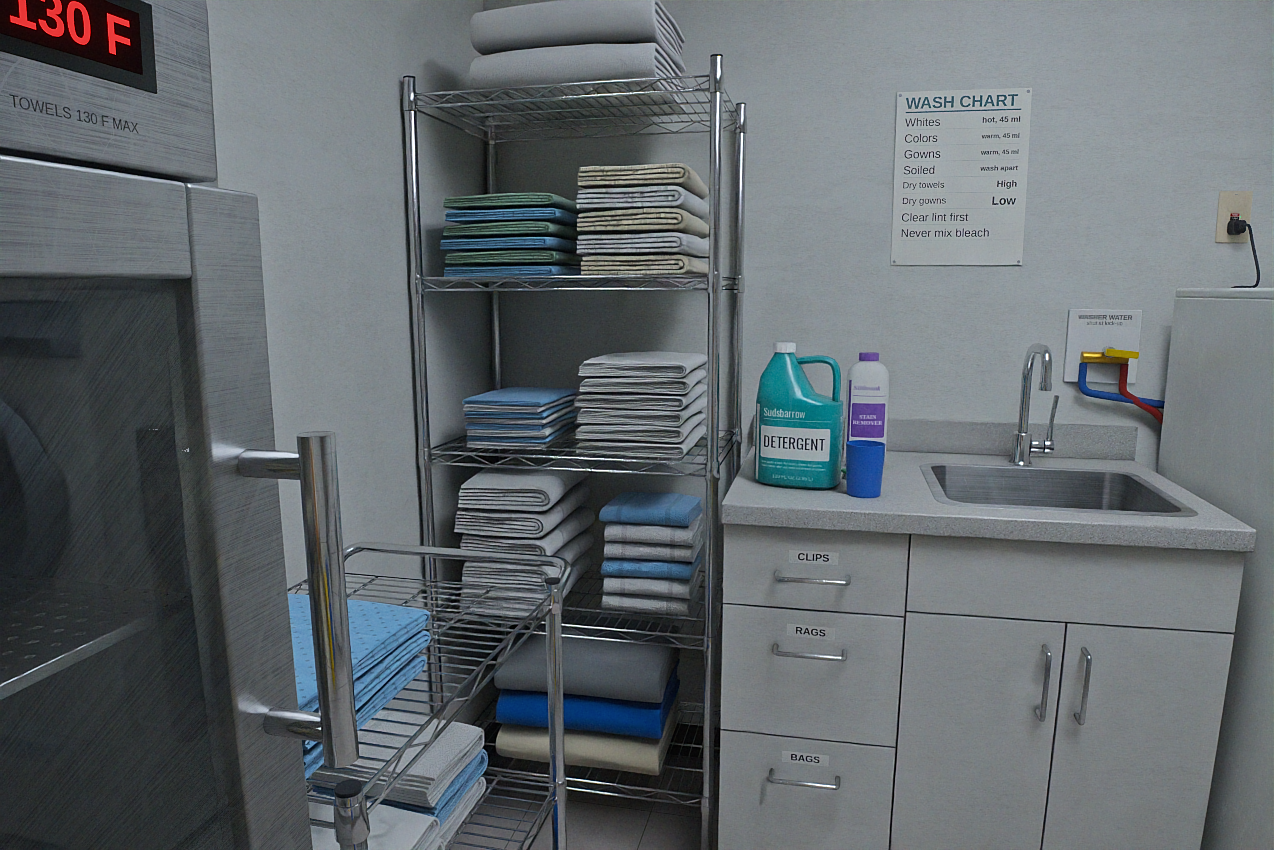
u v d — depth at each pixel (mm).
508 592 1880
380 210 1660
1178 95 1780
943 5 1856
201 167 452
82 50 372
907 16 1877
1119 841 1493
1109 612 1430
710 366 1655
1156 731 1445
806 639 1561
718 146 1580
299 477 481
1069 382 1933
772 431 1639
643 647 1978
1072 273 1892
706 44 1986
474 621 2187
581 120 1997
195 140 446
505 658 1101
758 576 1561
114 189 394
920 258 1958
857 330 2022
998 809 1534
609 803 2095
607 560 1906
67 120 368
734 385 2074
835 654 1553
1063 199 1870
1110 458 1915
